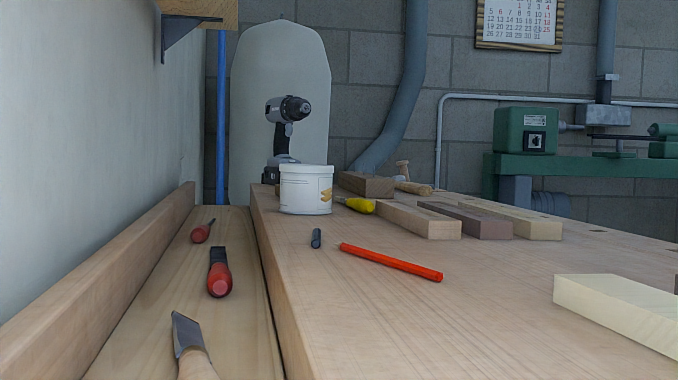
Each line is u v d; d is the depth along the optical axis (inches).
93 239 25.53
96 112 25.58
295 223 32.48
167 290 26.98
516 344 13.36
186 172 72.95
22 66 16.68
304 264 21.49
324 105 99.02
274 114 60.94
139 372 17.40
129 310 23.65
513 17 118.31
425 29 111.76
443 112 118.01
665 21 123.77
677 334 12.60
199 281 28.90
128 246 24.25
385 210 35.87
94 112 25.22
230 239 41.62
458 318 15.27
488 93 119.12
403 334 13.82
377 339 13.40
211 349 19.52
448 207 34.82
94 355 18.56
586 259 24.34
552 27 119.67
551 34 119.74
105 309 20.02
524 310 16.24
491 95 118.52
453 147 118.81
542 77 120.59
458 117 118.54
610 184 124.43
